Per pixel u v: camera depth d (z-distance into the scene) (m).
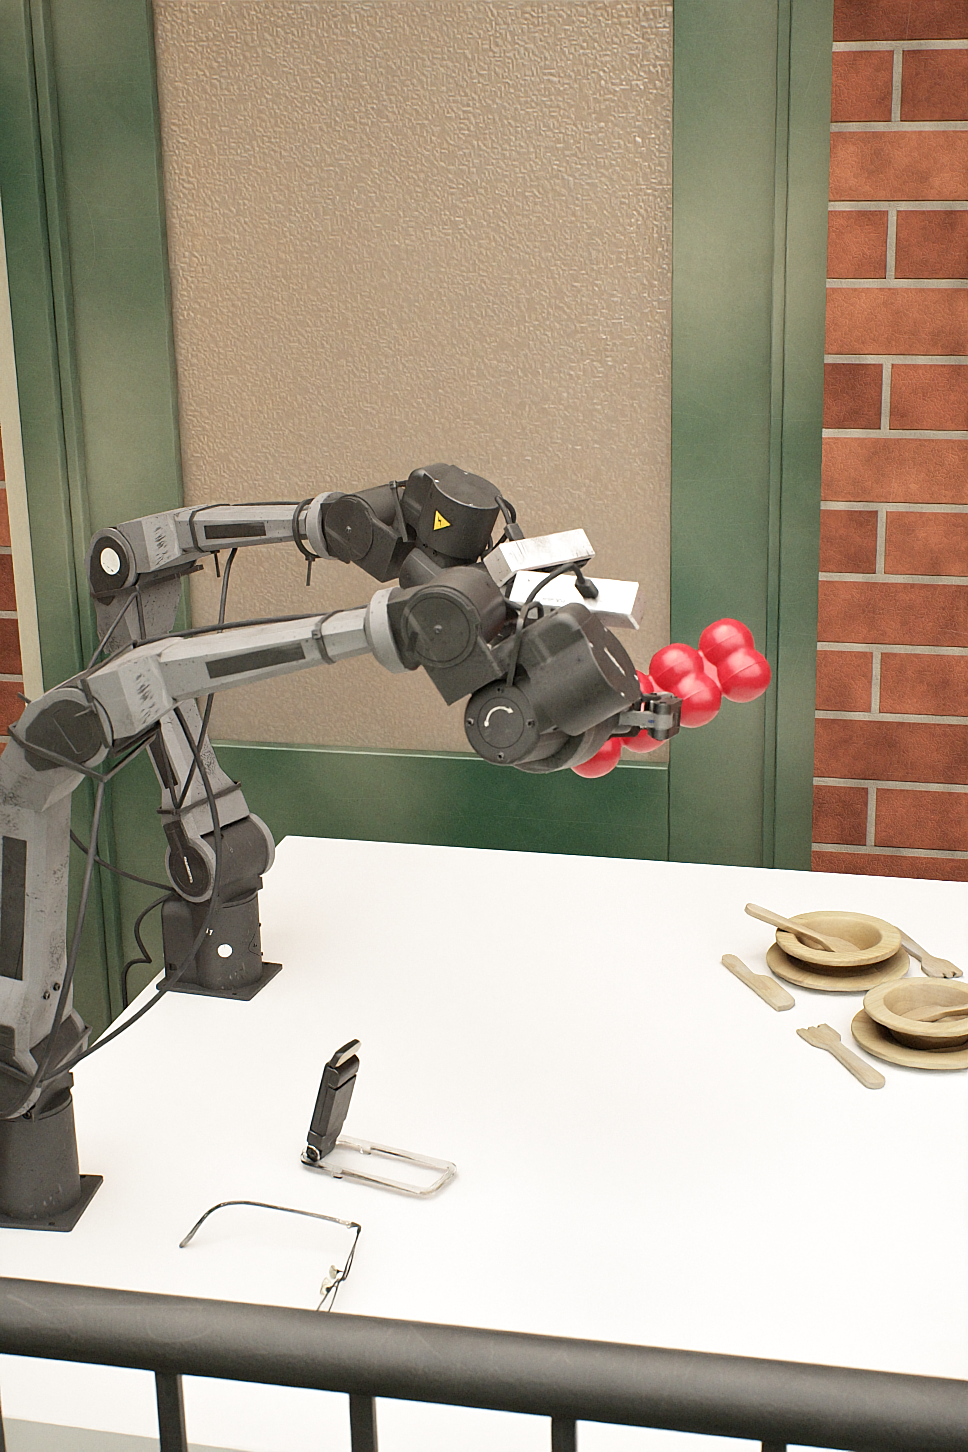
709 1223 1.622
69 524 2.521
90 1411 1.418
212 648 1.461
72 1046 1.627
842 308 2.199
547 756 1.453
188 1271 1.574
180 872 1.991
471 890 2.250
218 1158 1.730
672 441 2.369
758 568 2.391
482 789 2.541
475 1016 1.966
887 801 2.346
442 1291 1.543
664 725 1.497
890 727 2.320
